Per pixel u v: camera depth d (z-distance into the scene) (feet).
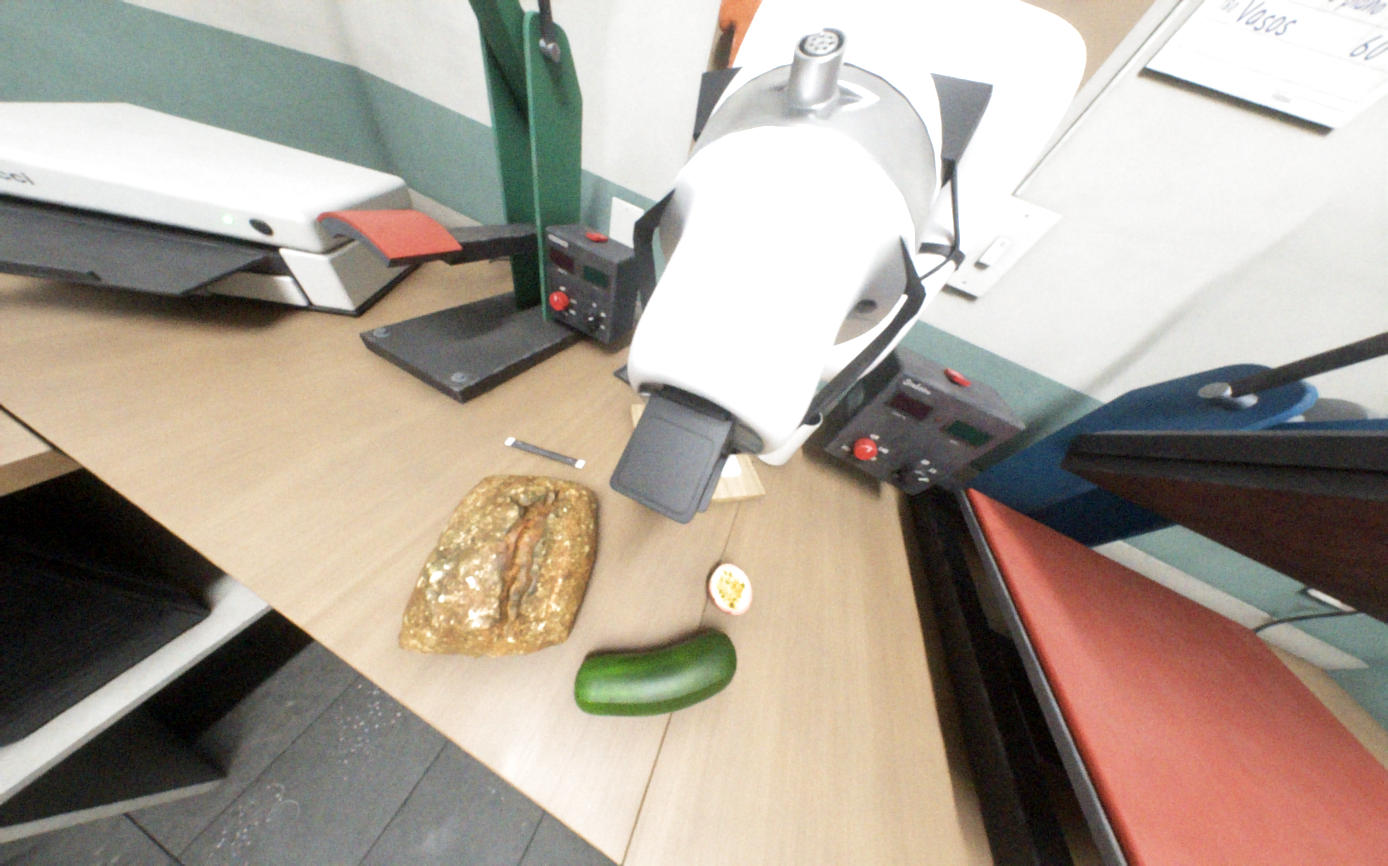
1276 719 0.913
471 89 1.939
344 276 1.460
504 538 0.792
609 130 1.764
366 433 1.159
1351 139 0.959
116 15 1.458
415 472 1.111
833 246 0.191
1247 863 0.622
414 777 2.220
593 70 1.631
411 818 2.102
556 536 0.850
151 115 1.461
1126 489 0.944
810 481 1.706
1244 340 1.278
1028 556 1.111
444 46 1.856
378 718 2.358
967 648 1.148
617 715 0.761
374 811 2.080
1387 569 0.690
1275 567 0.935
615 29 1.501
